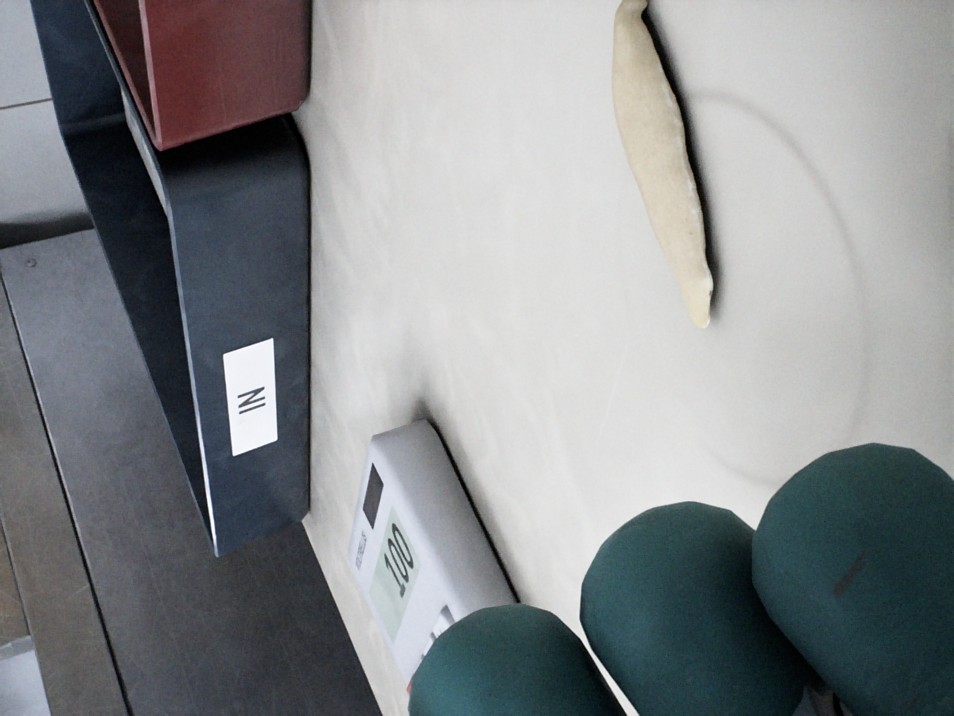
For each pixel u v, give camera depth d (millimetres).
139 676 643
